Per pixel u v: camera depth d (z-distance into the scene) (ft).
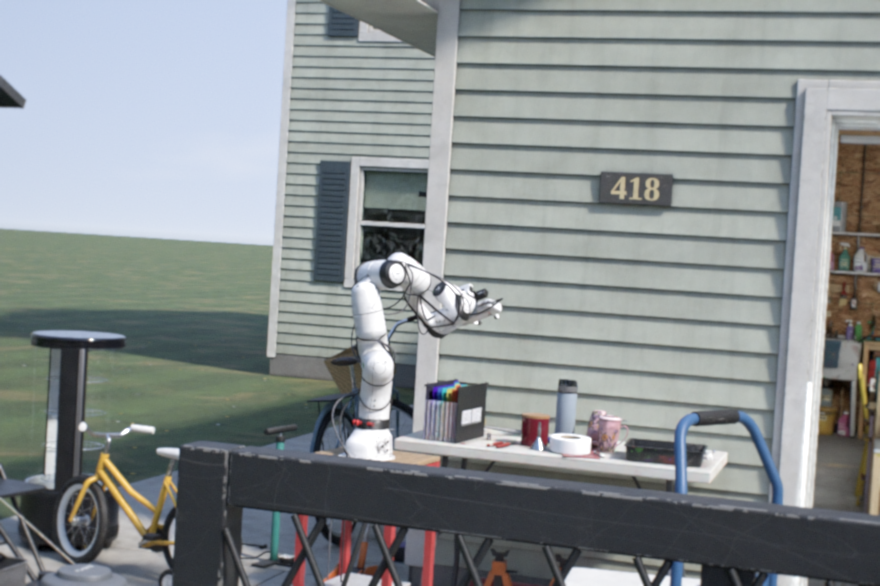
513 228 19.608
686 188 18.871
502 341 19.667
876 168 43.060
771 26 18.501
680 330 18.916
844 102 18.129
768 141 18.531
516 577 19.631
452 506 2.316
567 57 19.318
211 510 2.449
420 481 2.333
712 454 18.191
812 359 18.305
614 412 19.194
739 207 18.640
